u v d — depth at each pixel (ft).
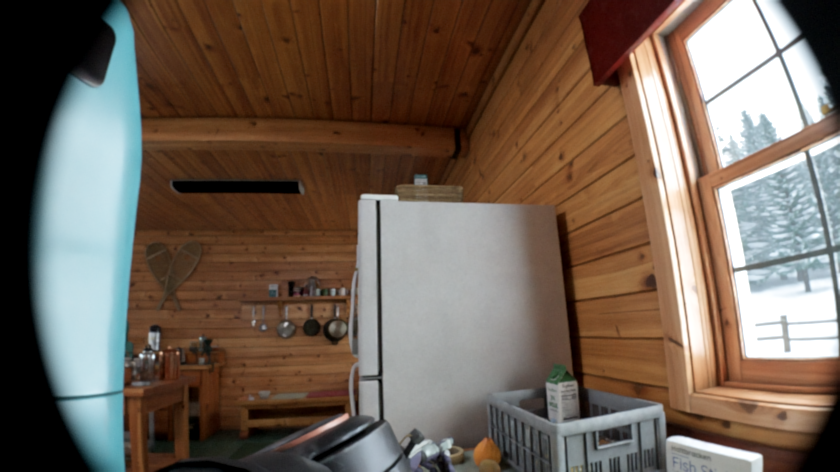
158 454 9.078
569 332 4.470
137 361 9.281
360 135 8.222
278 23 5.306
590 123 3.997
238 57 5.926
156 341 14.137
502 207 4.359
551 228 4.441
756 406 2.061
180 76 6.174
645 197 3.114
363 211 3.983
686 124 3.166
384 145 8.305
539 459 2.500
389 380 3.687
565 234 4.584
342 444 0.592
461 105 7.891
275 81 6.677
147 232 15.385
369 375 3.655
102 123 0.439
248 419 13.705
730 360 2.654
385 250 3.952
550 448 2.394
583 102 4.116
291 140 7.859
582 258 4.199
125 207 0.477
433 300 3.951
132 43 0.496
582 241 4.196
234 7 4.893
